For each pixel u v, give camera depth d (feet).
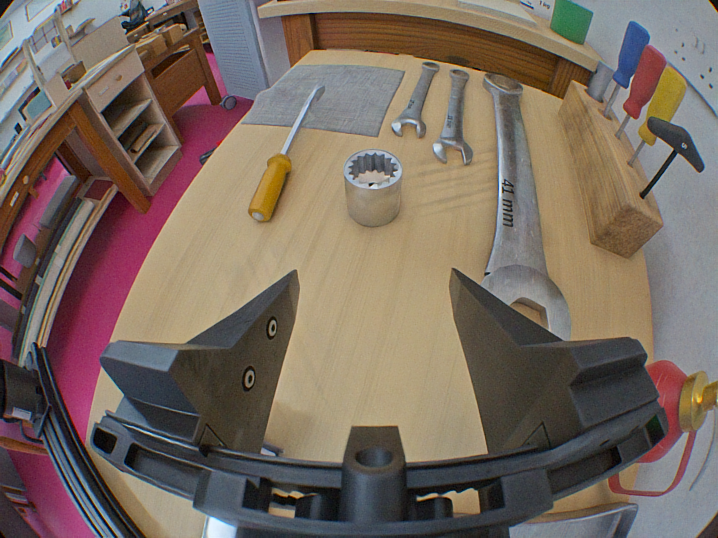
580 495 0.467
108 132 2.968
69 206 3.418
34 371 0.502
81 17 3.817
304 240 0.831
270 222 0.865
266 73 4.289
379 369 0.673
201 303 0.759
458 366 0.666
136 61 2.748
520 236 0.771
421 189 0.898
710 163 0.371
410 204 0.873
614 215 0.653
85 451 0.516
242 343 0.265
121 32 3.573
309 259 0.804
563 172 0.939
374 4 1.197
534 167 0.946
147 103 3.517
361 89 1.160
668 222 0.687
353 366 0.678
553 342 0.231
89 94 2.218
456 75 1.195
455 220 0.844
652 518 0.270
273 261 0.806
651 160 0.781
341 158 0.970
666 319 0.647
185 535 0.459
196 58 4.442
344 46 1.674
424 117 1.069
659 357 0.637
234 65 4.375
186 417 0.189
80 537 1.494
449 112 1.055
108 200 3.598
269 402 0.324
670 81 0.304
